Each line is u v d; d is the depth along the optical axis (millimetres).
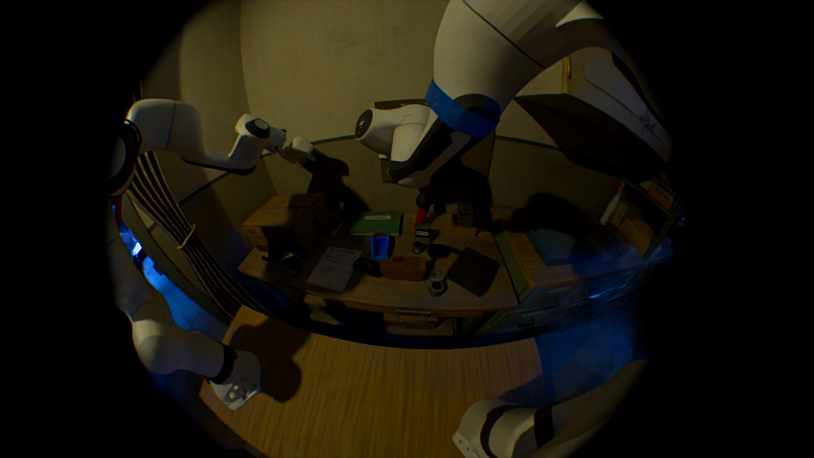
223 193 497
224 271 457
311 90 496
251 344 339
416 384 291
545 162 530
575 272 334
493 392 236
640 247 274
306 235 562
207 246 421
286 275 506
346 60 420
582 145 422
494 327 591
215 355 172
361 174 717
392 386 291
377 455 135
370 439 172
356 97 513
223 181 489
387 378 309
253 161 373
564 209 622
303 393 254
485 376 278
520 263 427
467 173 628
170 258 246
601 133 344
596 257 348
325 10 270
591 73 115
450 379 291
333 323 926
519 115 451
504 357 306
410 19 302
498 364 295
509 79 88
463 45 78
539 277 358
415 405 246
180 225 273
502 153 560
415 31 332
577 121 372
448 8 61
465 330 636
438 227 678
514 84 92
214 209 456
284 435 137
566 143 449
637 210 357
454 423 193
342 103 530
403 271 445
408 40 359
